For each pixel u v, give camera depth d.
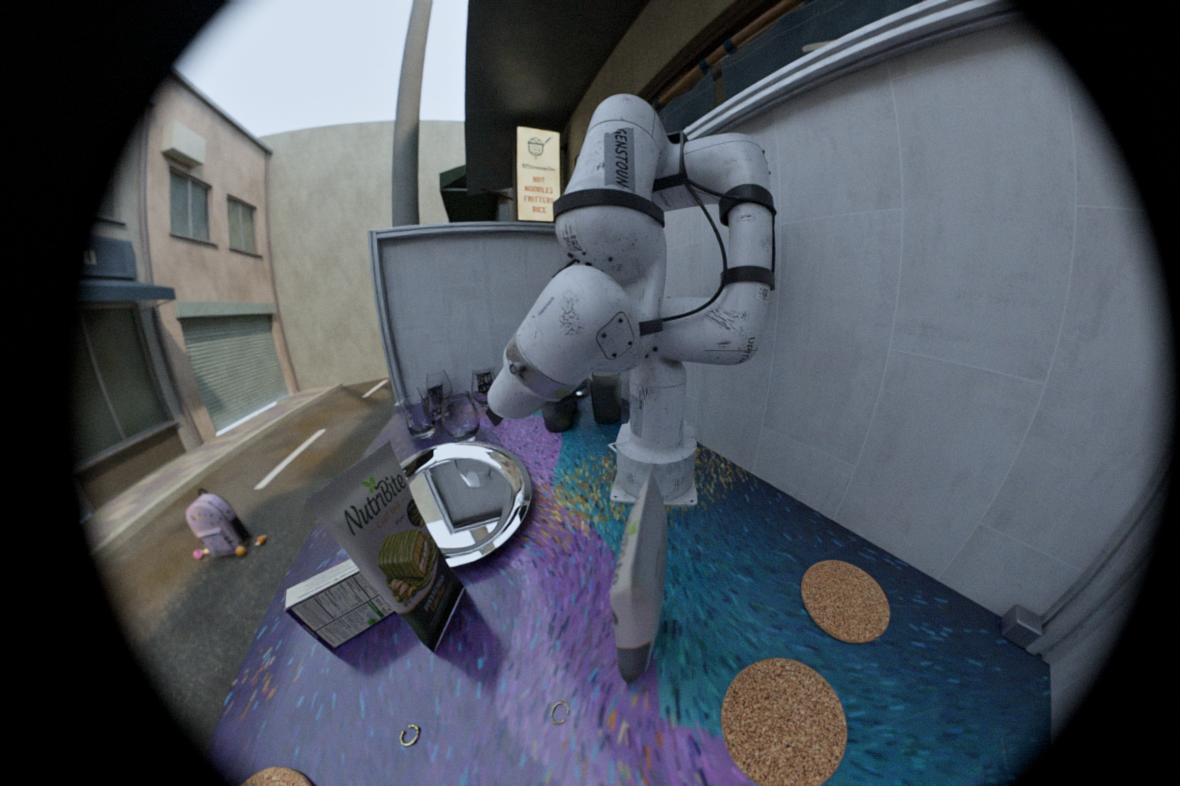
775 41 0.236
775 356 0.343
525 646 0.174
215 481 1.242
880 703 0.091
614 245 0.198
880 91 0.126
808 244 0.262
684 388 0.343
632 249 0.209
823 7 0.152
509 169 1.616
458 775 0.072
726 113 0.264
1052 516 0.074
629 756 0.098
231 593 0.532
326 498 0.105
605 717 0.123
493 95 0.814
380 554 0.128
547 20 0.489
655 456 0.348
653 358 0.315
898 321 0.196
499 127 1.079
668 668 0.158
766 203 0.205
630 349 0.226
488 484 0.401
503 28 0.475
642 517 0.111
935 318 0.163
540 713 0.123
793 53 0.227
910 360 0.192
